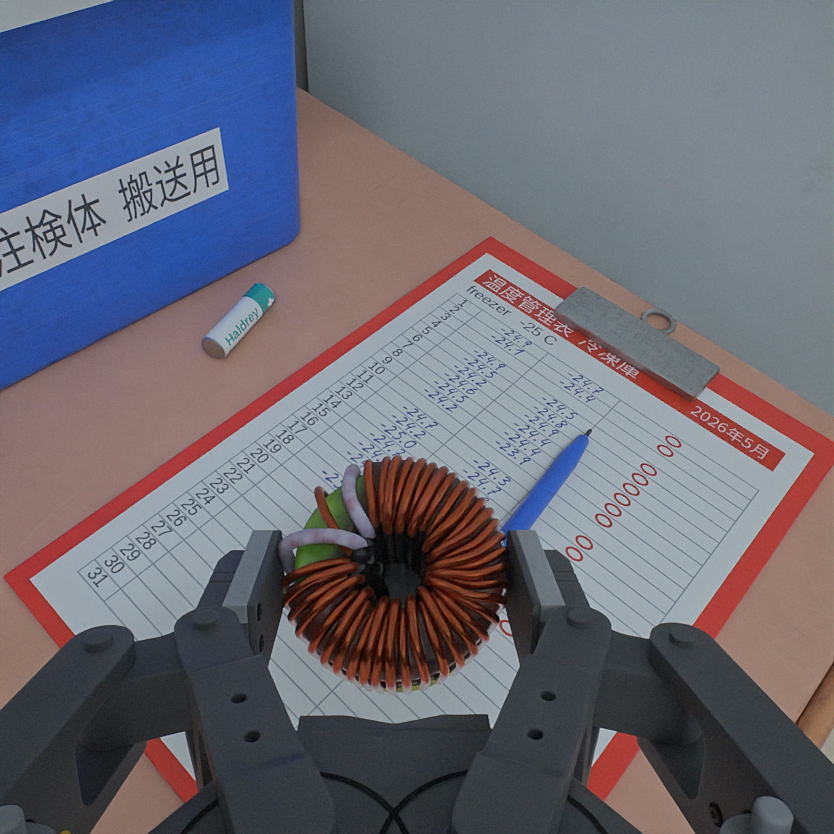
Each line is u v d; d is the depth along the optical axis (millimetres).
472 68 493
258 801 91
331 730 115
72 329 363
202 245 389
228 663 121
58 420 352
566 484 341
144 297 383
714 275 447
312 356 386
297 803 91
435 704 276
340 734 114
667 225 451
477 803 91
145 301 385
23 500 324
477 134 522
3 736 111
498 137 509
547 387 377
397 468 177
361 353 384
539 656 125
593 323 398
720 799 117
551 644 135
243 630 138
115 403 360
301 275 425
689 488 343
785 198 390
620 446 356
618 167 453
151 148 330
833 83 344
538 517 325
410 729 116
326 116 531
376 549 177
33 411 354
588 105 444
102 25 282
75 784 118
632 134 434
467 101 512
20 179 297
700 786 122
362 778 106
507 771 96
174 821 98
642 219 462
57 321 354
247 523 319
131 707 133
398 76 547
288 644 287
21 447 341
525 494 336
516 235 459
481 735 114
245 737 106
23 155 292
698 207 429
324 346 391
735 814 113
